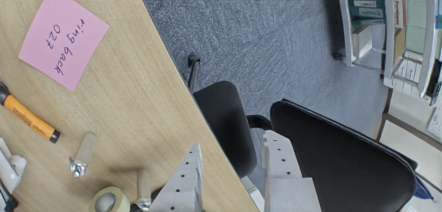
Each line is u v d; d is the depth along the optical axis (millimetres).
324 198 366
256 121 693
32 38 84
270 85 1173
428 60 551
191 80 825
